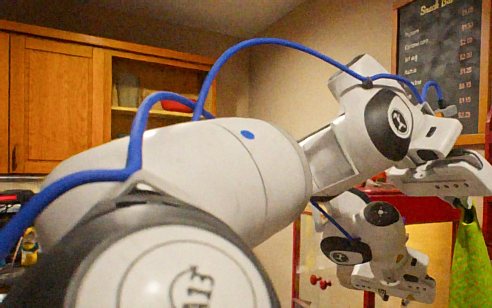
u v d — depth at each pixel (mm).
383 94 517
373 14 1827
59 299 122
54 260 134
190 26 2855
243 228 273
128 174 200
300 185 326
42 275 129
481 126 1309
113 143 243
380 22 1784
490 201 1157
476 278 660
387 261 826
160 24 2741
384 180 1279
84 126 2241
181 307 134
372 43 1831
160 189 201
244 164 275
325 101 2167
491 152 1170
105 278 130
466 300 687
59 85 2170
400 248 812
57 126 2170
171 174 235
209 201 246
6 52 2037
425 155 577
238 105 3077
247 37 3066
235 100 3062
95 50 2259
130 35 2638
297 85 2439
